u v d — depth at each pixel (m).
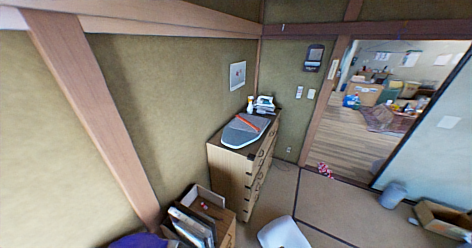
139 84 0.657
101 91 0.511
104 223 0.664
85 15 0.435
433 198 1.710
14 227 0.432
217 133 1.378
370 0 1.272
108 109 0.542
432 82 4.886
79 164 0.533
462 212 1.551
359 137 3.062
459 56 4.406
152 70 0.695
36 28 0.365
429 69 4.790
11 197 0.415
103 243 0.681
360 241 1.468
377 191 1.960
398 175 1.770
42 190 0.466
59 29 0.397
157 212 0.898
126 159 0.647
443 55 4.534
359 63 5.508
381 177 1.869
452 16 1.123
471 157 1.412
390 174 1.806
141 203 0.775
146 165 0.791
